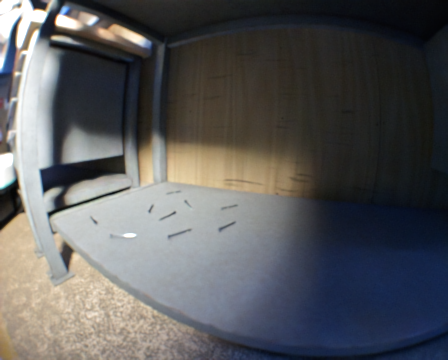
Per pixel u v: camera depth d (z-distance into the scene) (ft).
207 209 1.749
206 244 1.148
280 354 0.791
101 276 1.360
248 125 2.400
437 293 0.382
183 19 1.826
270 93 2.221
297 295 0.699
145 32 1.869
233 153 2.541
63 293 0.958
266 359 0.763
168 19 1.778
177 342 0.873
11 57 5.136
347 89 1.862
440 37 0.607
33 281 0.873
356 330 0.432
